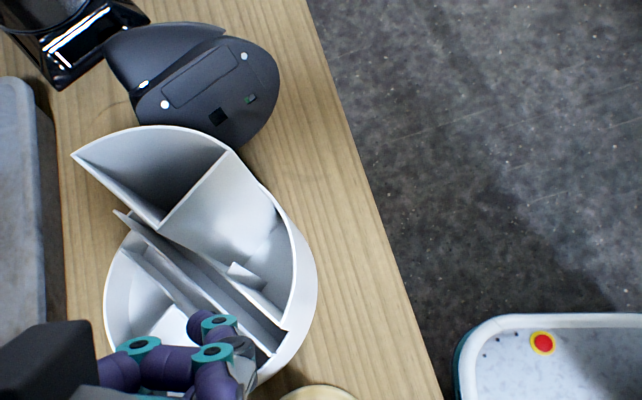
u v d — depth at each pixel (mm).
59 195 377
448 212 1299
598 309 1167
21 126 349
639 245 1202
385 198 1339
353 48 1520
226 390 134
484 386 925
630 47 1381
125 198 236
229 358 152
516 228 1259
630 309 1158
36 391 91
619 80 1353
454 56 1456
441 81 1435
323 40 1547
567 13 1447
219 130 325
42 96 413
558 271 1209
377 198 1342
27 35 402
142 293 339
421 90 1435
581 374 909
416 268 1262
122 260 328
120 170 276
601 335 926
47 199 356
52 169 375
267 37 400
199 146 259
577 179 1278
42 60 402
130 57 300
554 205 1264
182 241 250
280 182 355
